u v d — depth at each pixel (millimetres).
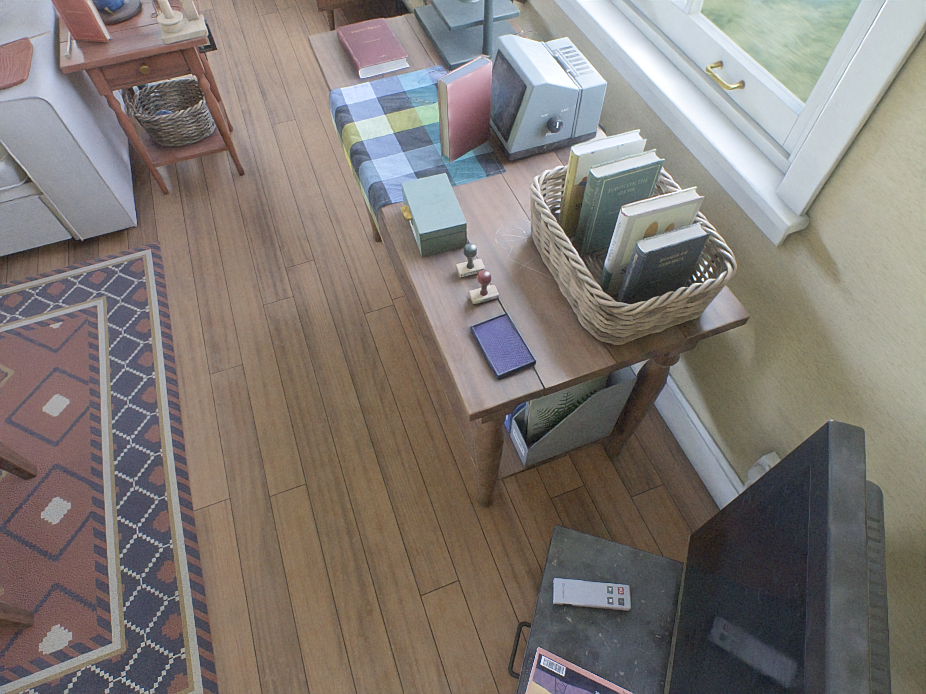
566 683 1033
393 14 3009
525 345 1025
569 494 1666
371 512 1646
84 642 1472
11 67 1756
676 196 931
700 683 869
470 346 1041
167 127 2196
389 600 1520
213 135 2322
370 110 1411
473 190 1257
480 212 1221
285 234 2230
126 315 2025
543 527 1616
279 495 1676
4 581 1554
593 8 1444
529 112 1200
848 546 619
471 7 1473
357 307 2037
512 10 1463
